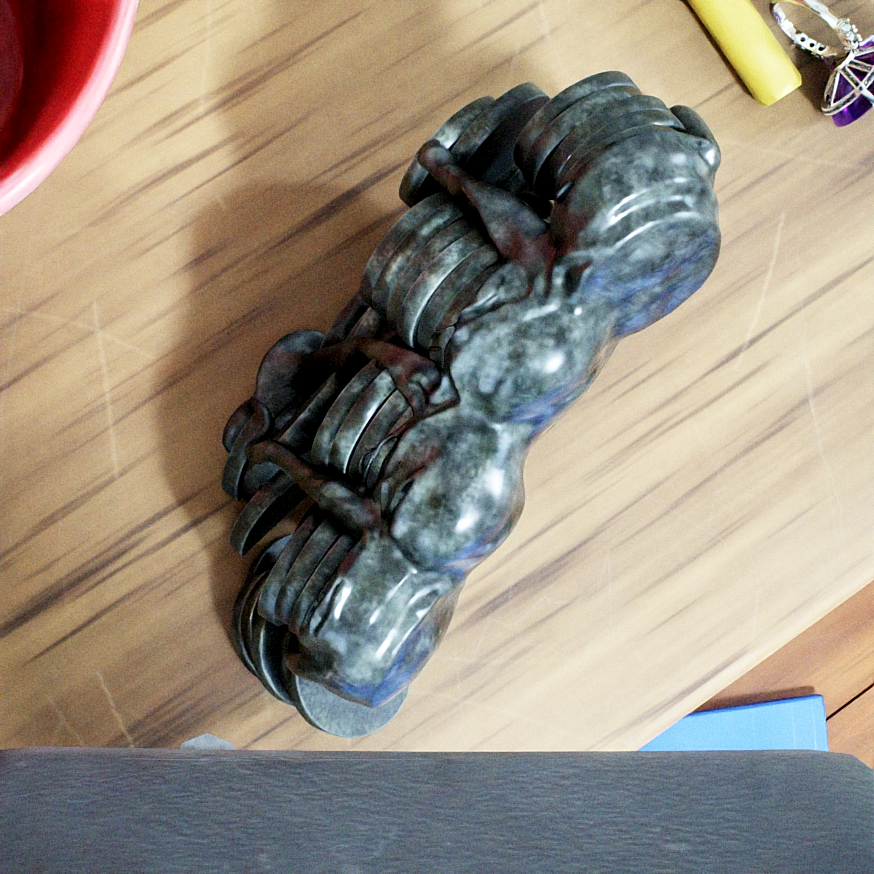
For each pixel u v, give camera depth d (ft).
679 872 0.190
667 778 0.213
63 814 0.203
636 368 1.433
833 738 4.007
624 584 1.423
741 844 0.196
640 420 1.432
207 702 1.364
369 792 0.210
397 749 1.387
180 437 1.370
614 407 1.429
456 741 1.395
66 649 1.348
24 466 1.349
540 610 1.411
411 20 1.415
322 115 1.400
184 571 1.366
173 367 1.372
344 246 1.398
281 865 0.192
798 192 1.464
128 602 1.358
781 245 1.459
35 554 1.348
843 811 0.204
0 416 1.348
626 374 1.432
